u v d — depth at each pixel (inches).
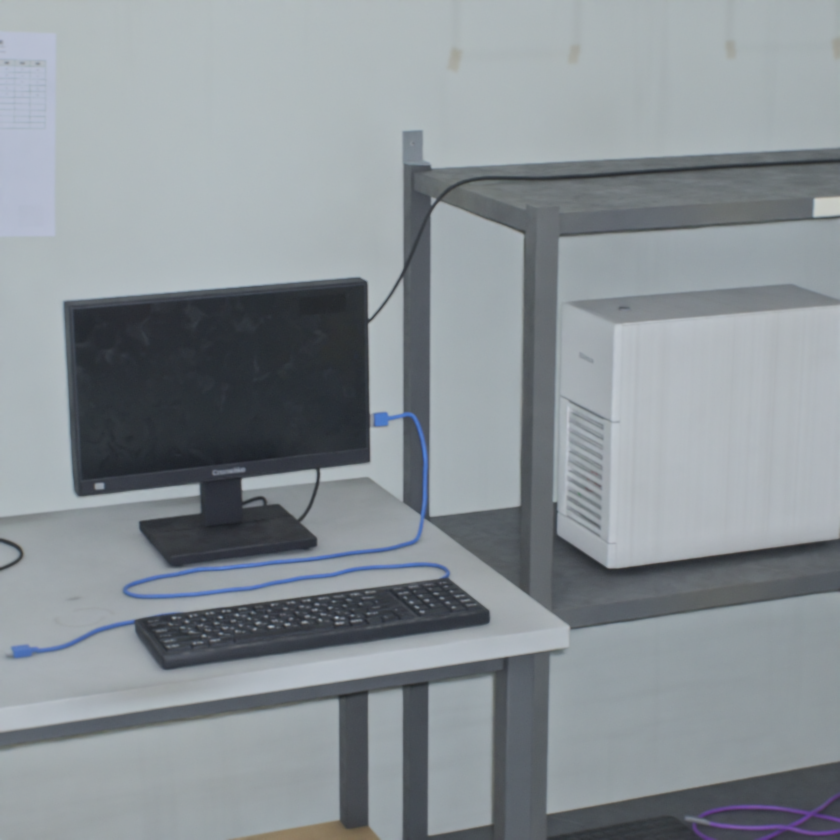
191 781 130.32
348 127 123.72
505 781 106.20
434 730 136.35
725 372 120.15
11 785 125.65
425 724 134.18
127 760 128.25
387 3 122.77
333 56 122.27
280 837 130.60
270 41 120.56
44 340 119.68
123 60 117.48
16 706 93.07
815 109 136.05
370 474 129.93
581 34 128.17
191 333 111.99
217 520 116.51
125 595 107.64
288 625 100.66
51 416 120.95
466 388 131.08
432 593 105.33
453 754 137.37
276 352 114.16
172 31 118.17
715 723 145.14
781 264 137.97
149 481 113.03
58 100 116.61
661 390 118.76
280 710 131.54
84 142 117.76
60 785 126.90
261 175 122.34
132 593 107.28
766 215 113.75
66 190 118.03
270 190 122.78
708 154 133.13
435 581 107.41
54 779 126.65
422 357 127.65
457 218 127.95
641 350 117.59
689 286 135.62
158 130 119.26
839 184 119.74
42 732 95.95
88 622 103.67
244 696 99.56
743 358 120.40
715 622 143.03
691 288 135.72
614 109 130.33
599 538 121.13
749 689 145.57
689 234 134.66
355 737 130.35
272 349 114.03
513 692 104.98
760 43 133.24
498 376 131.76
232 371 113.44
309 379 115.32
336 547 115.63
